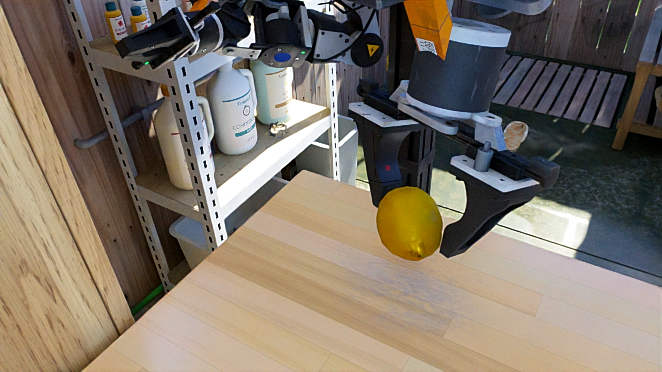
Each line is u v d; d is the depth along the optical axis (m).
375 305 0.457
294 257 0.508
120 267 1.520
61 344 0.410
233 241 0.529
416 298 0.461
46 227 0.368
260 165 1.416
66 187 0.374
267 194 1.773
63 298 0.398
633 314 0.440
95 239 0.411
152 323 0.449
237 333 0.438
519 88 2.664
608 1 2.655
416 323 0.440
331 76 1.560
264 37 0.774
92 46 1.139
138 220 1.527
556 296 0.458
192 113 1.096
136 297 1.614
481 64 0.311
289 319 0.447
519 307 0.449
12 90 0.321
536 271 0.482
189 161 1.169
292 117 1.623
